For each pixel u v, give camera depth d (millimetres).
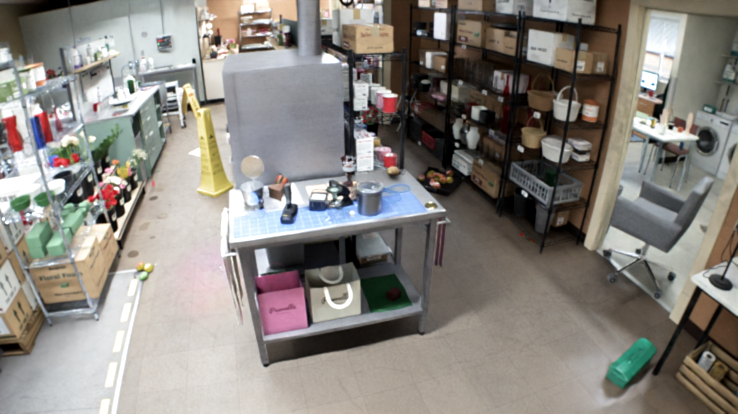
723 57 4730
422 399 2124
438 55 4789
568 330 2526
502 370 2275
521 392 2122
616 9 2604
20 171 2841
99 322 2583
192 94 7269
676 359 2182
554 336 2489
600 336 2449
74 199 3125
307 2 2360
